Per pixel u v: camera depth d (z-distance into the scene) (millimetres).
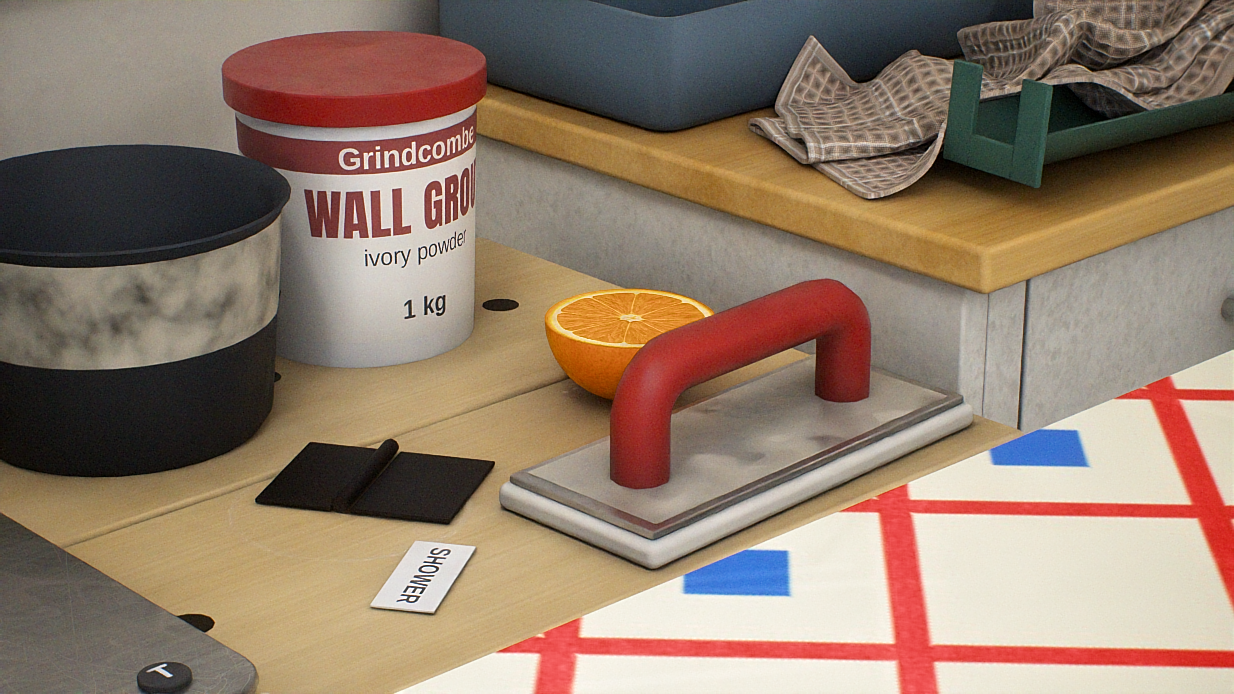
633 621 577
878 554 609
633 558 960
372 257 1133
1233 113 1271
